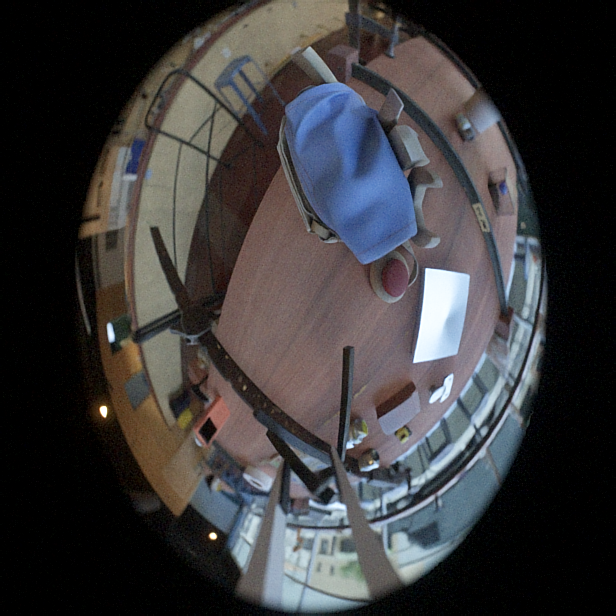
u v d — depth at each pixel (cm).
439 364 20.9
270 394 30.6
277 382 29.2
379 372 24.0
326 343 24.9
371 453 26.7
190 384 243.7
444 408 22.2
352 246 10.9
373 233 10.0
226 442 47.1
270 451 38.1
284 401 30.1
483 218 10.2
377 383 24.6
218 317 32.7
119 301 201.6
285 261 23.5
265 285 25.1
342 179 9.3
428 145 13.0
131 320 84.0
